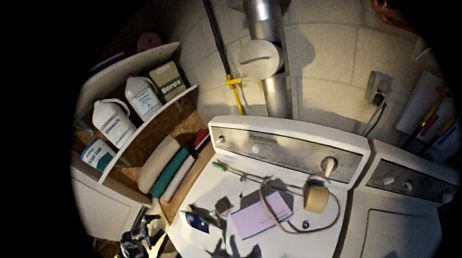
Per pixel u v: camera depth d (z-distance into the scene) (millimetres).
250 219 253
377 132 270
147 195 408
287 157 351
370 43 85
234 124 389
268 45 142
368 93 186
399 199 180
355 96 240
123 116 163
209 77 423
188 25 156
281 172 406
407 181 137
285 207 261
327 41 150
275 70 192
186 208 362
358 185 272
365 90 201
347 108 292
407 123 142
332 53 174
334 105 315
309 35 157
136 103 199
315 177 336
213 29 167
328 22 100
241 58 186
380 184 216
